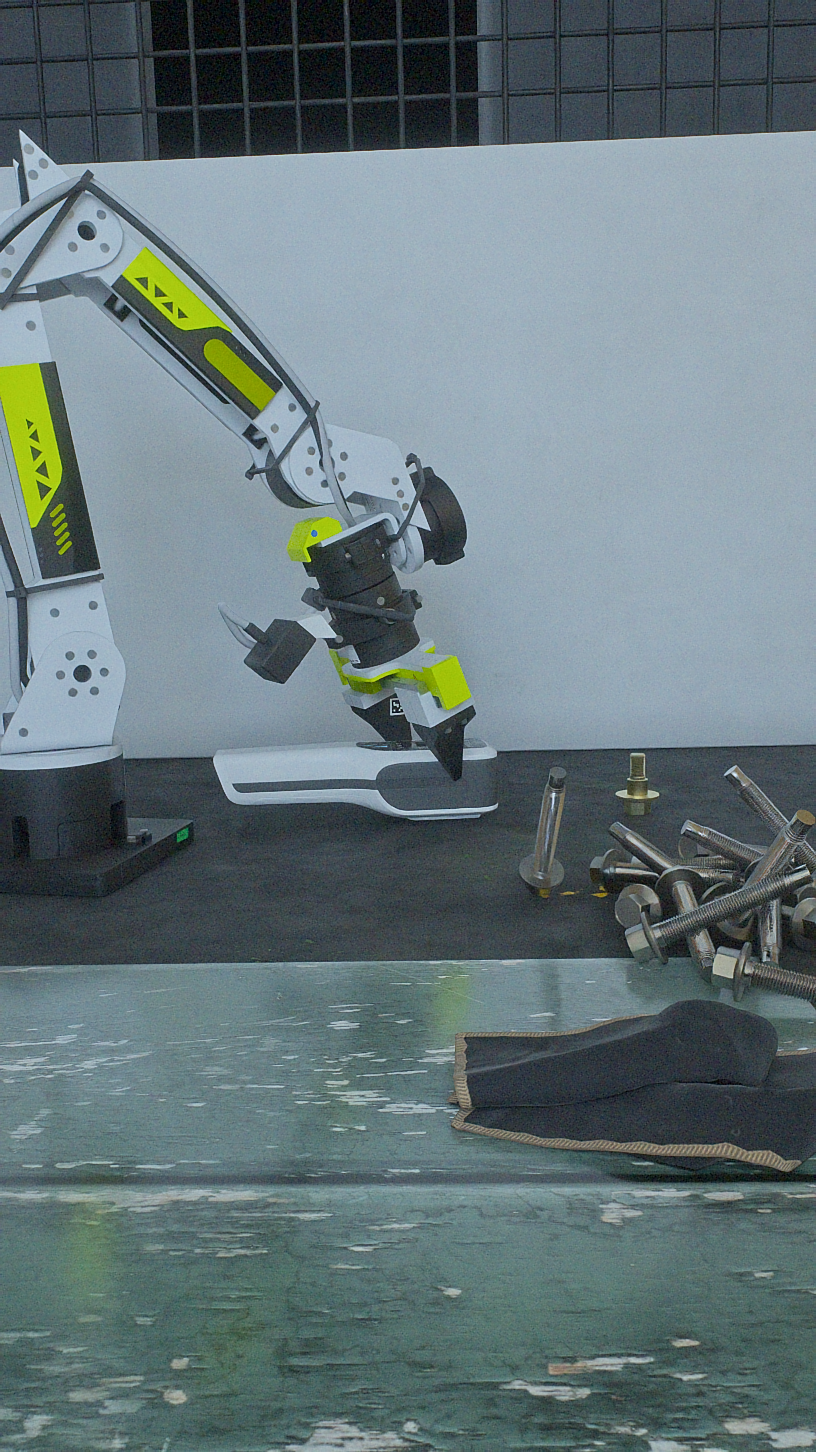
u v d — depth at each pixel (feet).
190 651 3.814
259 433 2.616
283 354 3.646
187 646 3.811
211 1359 0.963
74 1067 1.526
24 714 2.397
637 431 3.639
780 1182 1.204
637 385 3.616
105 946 2.014
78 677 2.464
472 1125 1.333
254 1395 0.920
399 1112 1.378
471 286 3.588
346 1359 0.958
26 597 2.382
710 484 3.656
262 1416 0.898
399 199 3.555
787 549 3.679
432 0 6.442
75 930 2.106
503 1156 1.271
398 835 2.742
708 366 3.598
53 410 2.341
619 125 3.798
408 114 6.995
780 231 3.524
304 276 3.604
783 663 3.738
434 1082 1.453
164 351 2.592
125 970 1.881
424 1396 0.914
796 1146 1.216
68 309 3.651
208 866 2.515
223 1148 1.306
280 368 2.467
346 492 2.600
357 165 3.544
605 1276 1.057
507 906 2.174
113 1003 1.742
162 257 3.613
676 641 3.741
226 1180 1.239
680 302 3.570
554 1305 1.019
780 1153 1.205
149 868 2.500
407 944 1.979
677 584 3.711
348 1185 1.222
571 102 3.793
